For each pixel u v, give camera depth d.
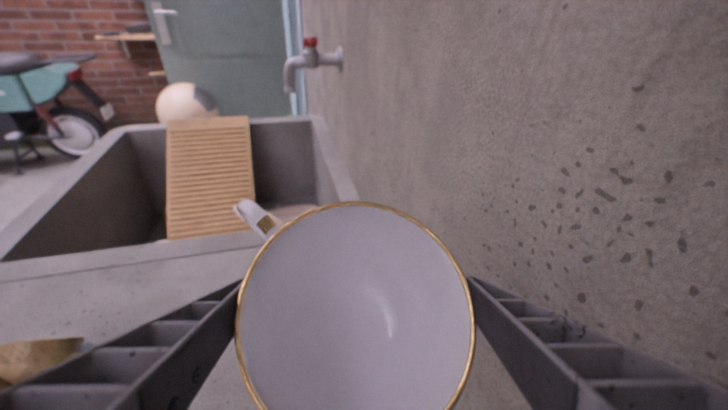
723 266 0.104
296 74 2.279
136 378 0.083
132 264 0.458
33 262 0.451
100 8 2.161
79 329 0.367
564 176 0.159
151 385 0.071
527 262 0.191
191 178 0.834
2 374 0.266
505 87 0.193
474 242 0.245
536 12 0.164
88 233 0.658
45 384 0.073
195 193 0.826
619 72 0.128
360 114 0.546
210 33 1.992
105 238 0.716
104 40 2.261
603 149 0.138
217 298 0.125
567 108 0.153
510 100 0.190
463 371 0.117
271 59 2.152
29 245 0.508
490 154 0.214
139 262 0.459
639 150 0.124
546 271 0.178
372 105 0.470
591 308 0.153
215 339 0.103
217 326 0.105
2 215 1.795
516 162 0.191
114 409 0.062
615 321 0.142
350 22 0.541
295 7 2.048
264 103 2.299
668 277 0.119
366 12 0.447
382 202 0.477
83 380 0.081
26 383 0.070
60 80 1.952
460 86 0.240
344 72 0.633
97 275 0.435
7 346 0.268
